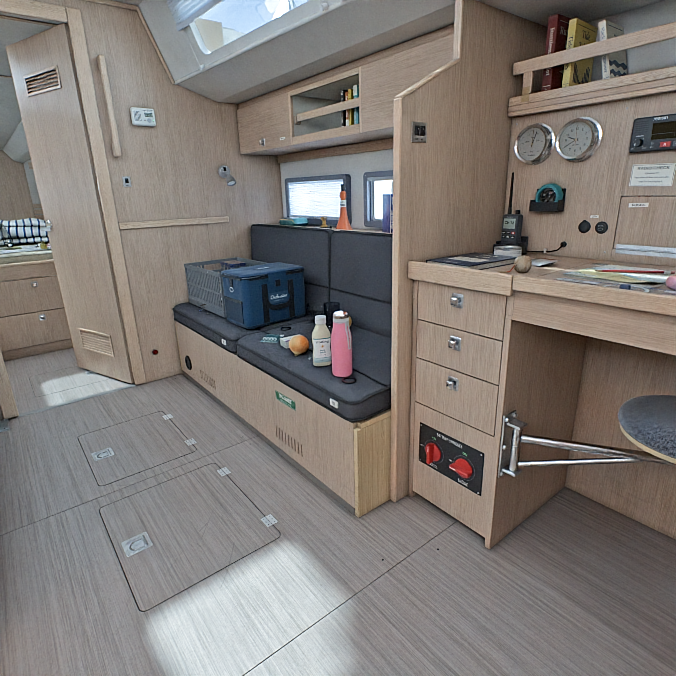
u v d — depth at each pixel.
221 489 1.692
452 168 1.381
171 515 1.563
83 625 1.170
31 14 1.979
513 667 1.035
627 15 1.399
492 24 1.346
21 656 1.095
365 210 2.305
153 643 1.117
